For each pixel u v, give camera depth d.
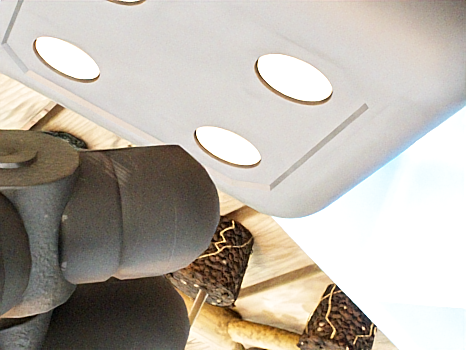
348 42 0.316
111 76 0.382
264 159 0.391
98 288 0.148
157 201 0.133
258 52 0.337
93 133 0.796
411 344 0.675
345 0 0.309
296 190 0.398
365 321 0.834
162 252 0.135
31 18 0.370
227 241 0.818
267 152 0.386
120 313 0.147
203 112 0.379
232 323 0.964
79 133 0.804
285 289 0.900
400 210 0.638
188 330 0.153
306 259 0.838
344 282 0.630
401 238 0.631
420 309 0.675
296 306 0.921
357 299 0.641
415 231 0.627
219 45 0.342
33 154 0.131
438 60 0.314
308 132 0.365
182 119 0.389
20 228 0.125
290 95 0.352
